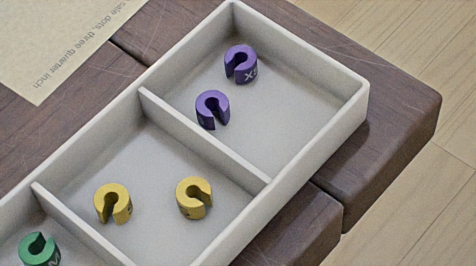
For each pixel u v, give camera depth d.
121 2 0.441
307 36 0.424
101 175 0.383
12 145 0.398
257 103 0.400
